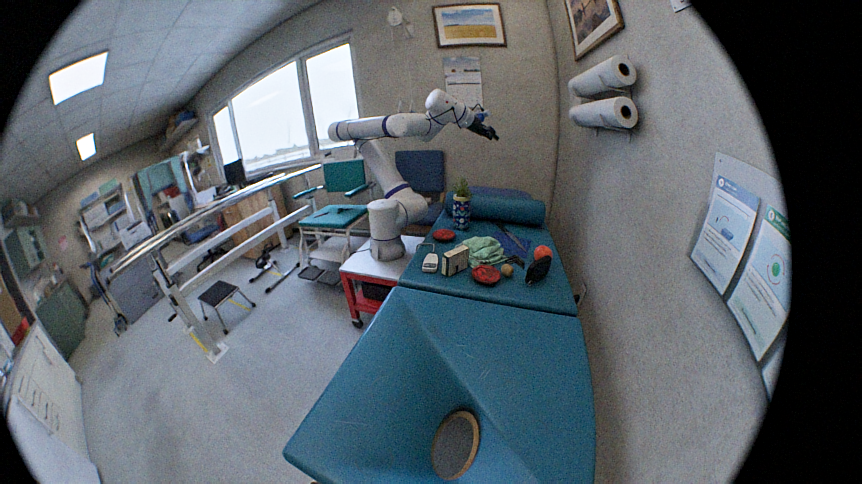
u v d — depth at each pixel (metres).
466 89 1.339
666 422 0.160
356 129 0.987
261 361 1.264
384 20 1.171
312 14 1.249
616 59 0.238
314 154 2.285
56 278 1.210
